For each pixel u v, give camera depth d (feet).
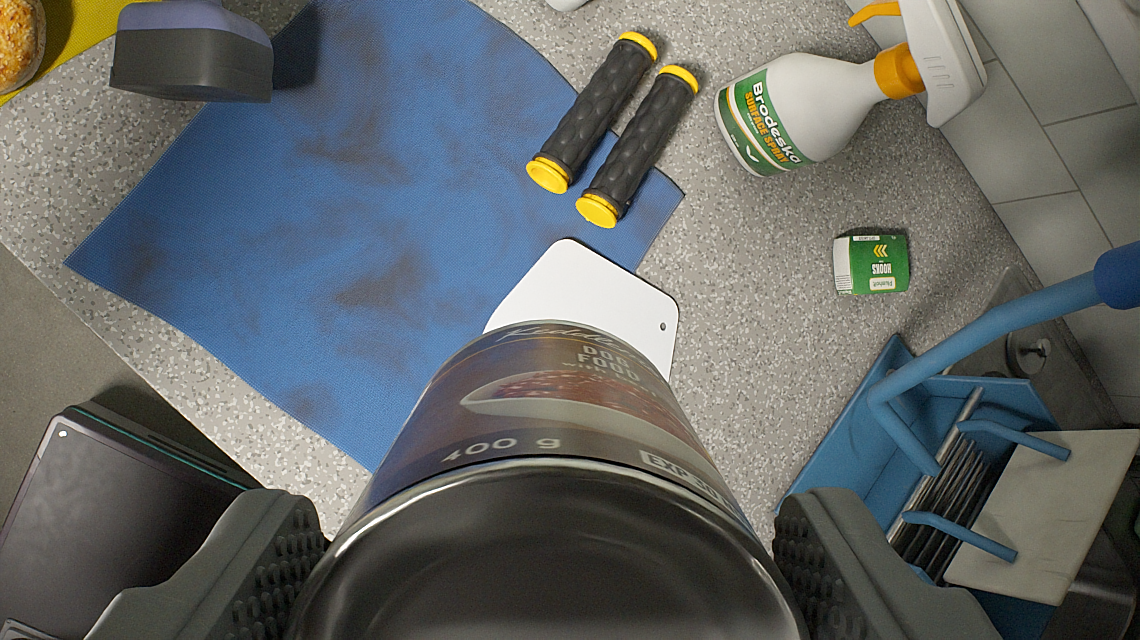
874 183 2.190
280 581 0.352
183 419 4.158
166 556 3.384
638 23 1.915
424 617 0.332
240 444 1.542
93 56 1.445
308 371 1.595
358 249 1.643
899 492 2.011
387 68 1.675
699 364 1.948
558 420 0.376
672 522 0.327
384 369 1.657
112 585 3.281
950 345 1.418
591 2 1.868
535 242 1.793
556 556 0.329
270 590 0.338
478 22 1.754
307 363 1.595
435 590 0.330
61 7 1.414
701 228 1.962
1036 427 1.932
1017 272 2.414
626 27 1.902
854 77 1.576
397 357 1.668
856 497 0.379
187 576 0.304
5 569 3.099
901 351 2.166
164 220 1.494
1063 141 1.988
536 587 0.331
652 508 0.325
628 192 1.784
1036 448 1.739
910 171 2.250
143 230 1.477
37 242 1.400
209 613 0.283
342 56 1.639
